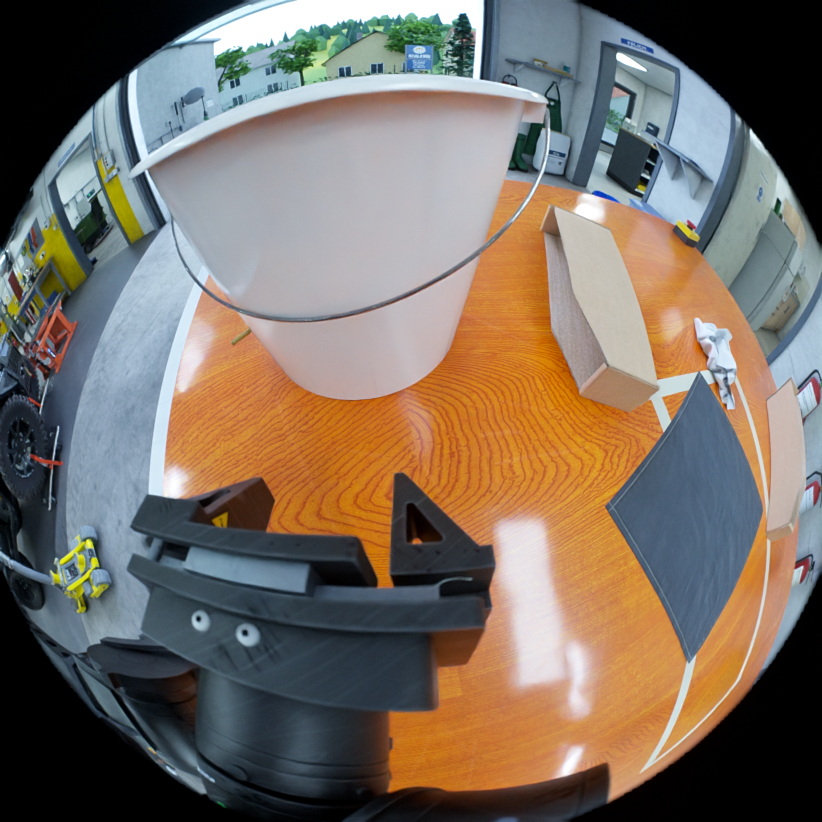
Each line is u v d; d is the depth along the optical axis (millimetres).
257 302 162
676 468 262
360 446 278
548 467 270
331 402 297
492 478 266
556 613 210
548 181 2080
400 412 293
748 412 296
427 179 104
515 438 282
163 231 1891
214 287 379
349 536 68
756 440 271
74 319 1503
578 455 274
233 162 71
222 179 78
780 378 622
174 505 76
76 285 1810
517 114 92
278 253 122
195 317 353
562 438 282
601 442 279
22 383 538
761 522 205
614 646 185
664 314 371
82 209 1679
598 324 267
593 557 231
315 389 284
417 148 87
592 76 885
